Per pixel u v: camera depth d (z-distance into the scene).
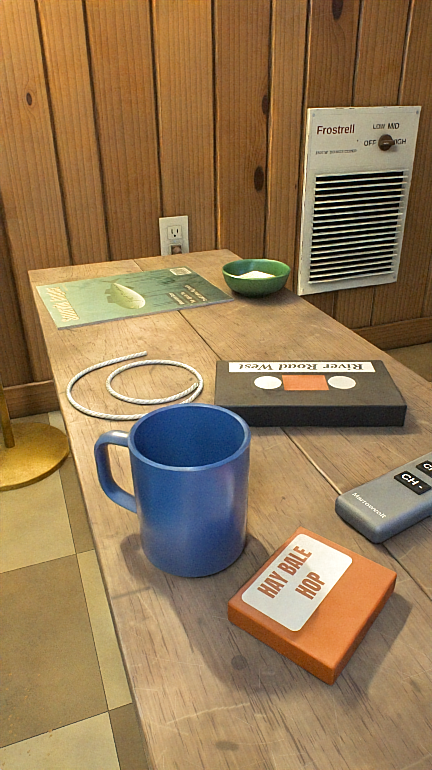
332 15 1.246
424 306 1.721
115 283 0.953
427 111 1.431
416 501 0.427
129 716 0.735
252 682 0.318
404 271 1.632
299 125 1.332
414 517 0.421
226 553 0.382
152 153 1.245
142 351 0.718
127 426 0.560
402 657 0.331
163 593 0.375
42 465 1.198
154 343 0.739
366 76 1.335
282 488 0.471
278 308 0.849
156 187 1.281
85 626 0.859
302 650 0.318
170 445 0.417
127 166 1.239
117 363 0.688
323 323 0.794
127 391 0.624
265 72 1.252
